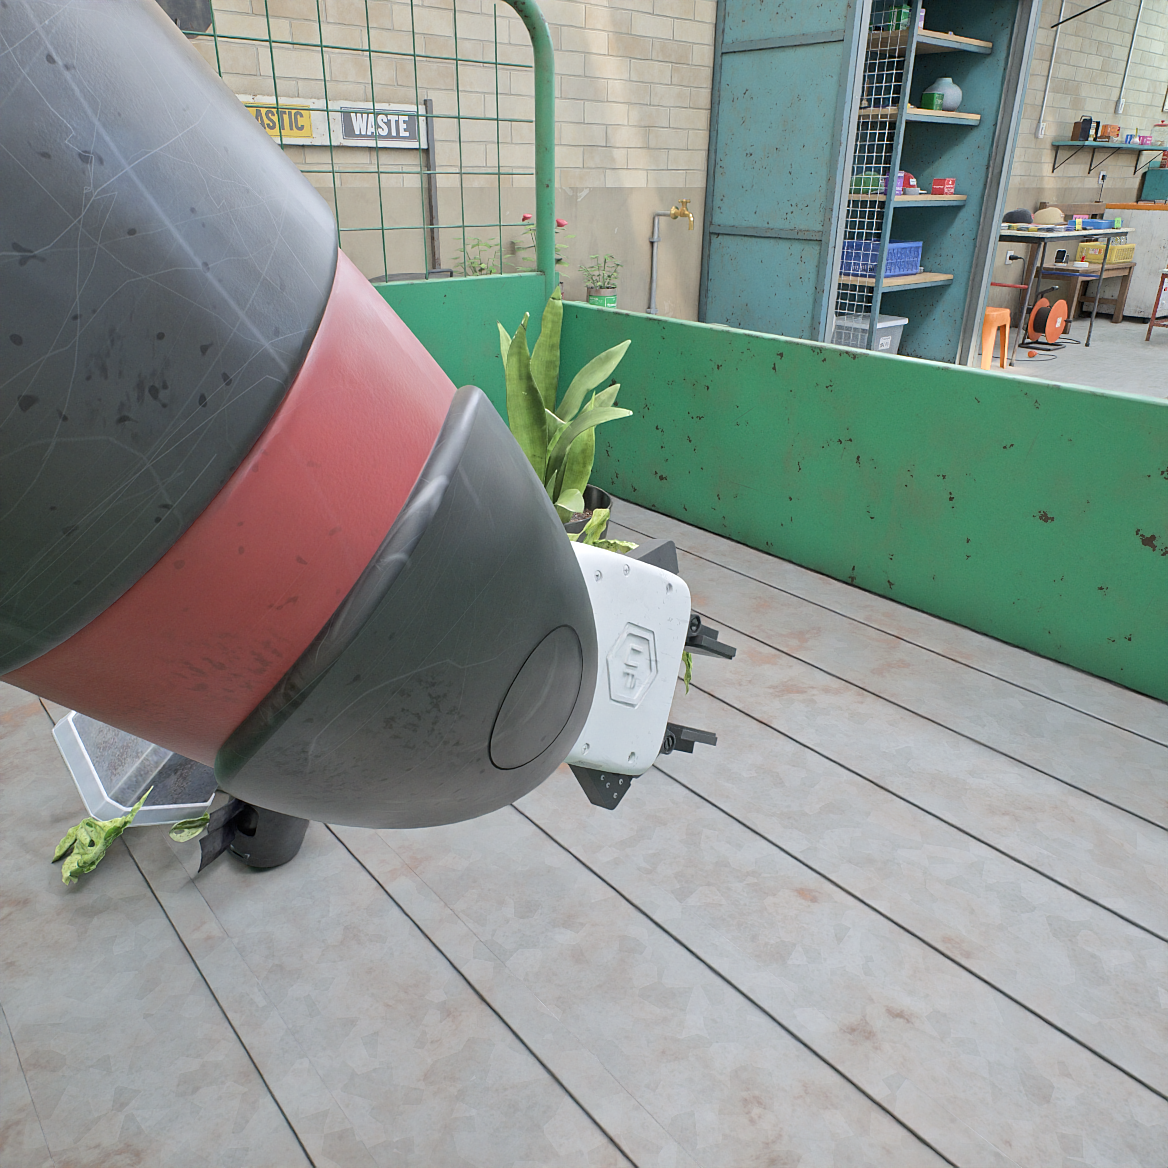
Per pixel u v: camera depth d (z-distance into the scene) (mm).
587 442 943
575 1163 450
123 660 119
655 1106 478
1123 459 822
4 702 831
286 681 132
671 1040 515
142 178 96
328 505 125
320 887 622
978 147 4764
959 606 984
